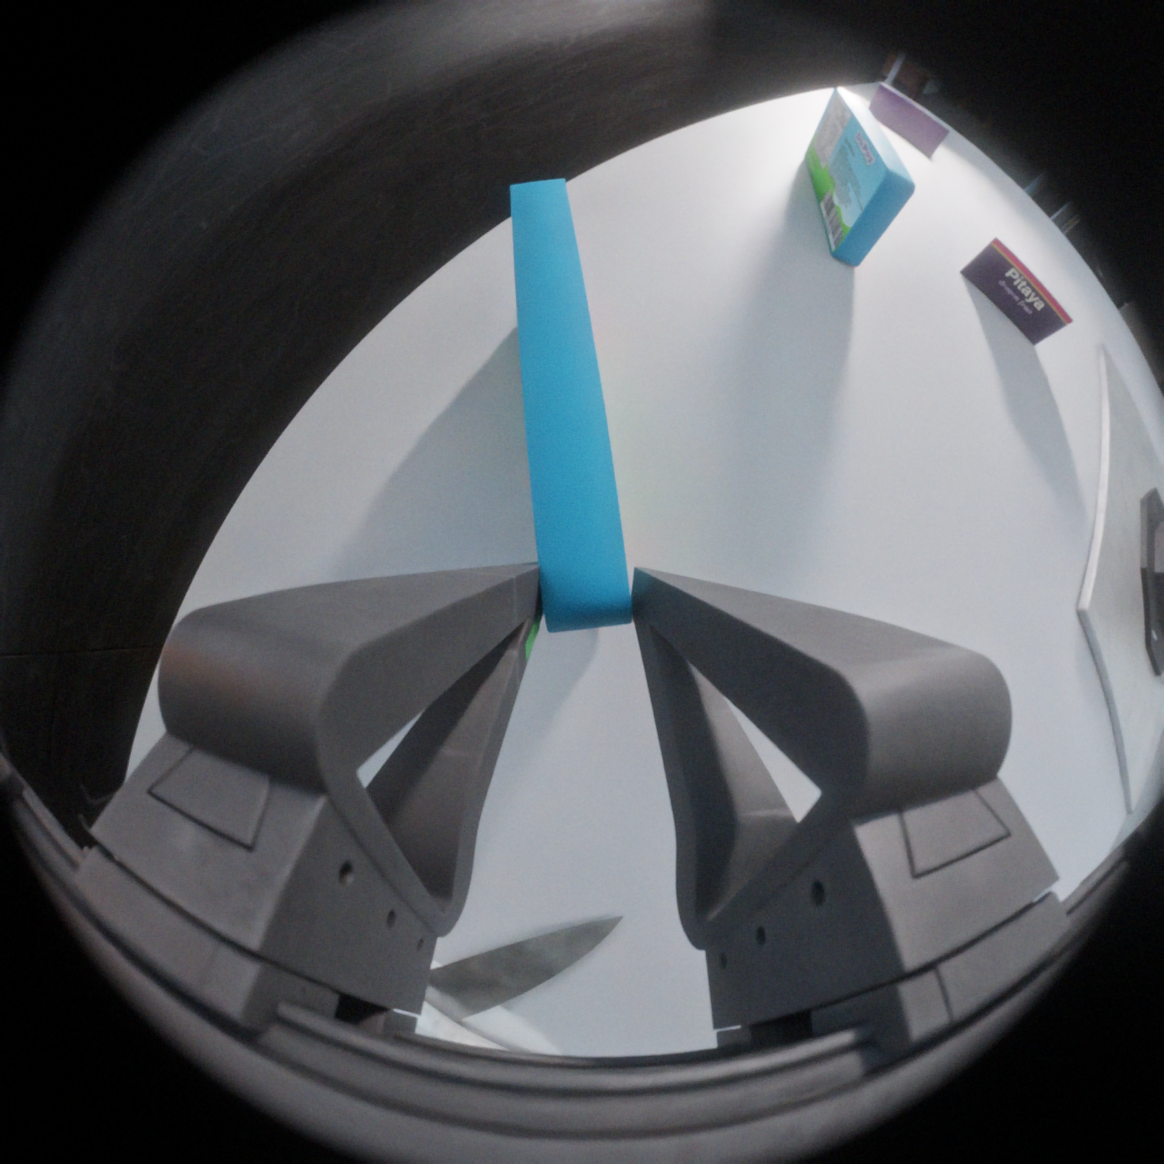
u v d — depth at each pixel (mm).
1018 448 164
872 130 99
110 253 78
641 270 172
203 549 327
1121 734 137
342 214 207
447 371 170
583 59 182
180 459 240
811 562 163
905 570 161
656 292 171
